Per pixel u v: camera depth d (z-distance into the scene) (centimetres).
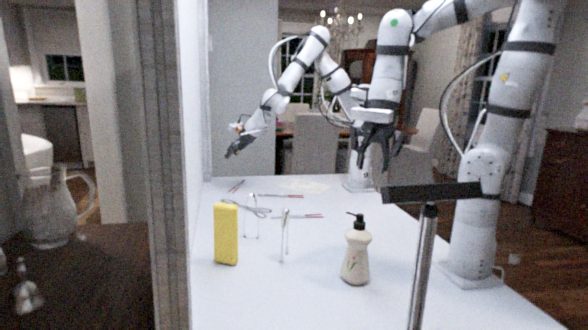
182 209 43.2
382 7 541.4
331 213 126.9
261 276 85.1
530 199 371.5
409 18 75.0
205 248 98.2
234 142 138.5
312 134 339.9
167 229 44.4
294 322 69.4
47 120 442.7
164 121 41.0
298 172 355.8
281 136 359.0
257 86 219.7
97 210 242.1
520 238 296.2
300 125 334.2
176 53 38.6
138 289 76.6
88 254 90.9
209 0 202.2
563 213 296.4
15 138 104.6
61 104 442.0
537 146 364.1
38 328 64.5
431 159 417.1
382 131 78.6
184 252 44.7
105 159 210.8
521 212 357.1
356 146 83.1
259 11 208.8
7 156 101.2
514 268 247.3
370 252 98.8
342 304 75.4
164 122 41.0
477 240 81.7
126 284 78.3
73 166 468.6
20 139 107.0
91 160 468.5
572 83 328.1
